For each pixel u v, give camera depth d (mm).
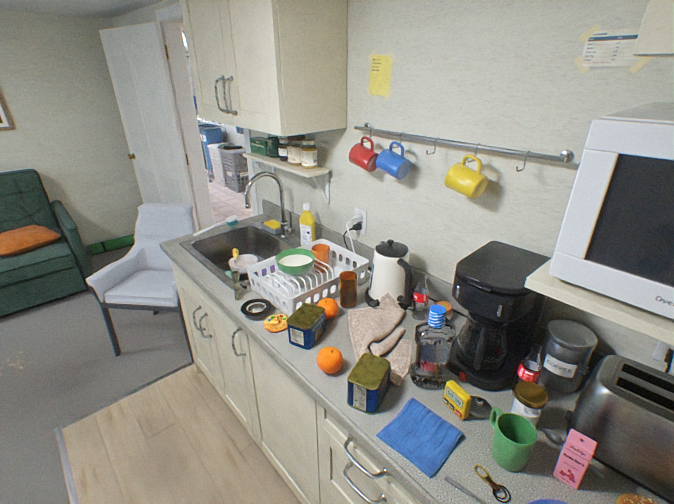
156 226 2449
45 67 3144
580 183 577
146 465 1769
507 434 858
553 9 876
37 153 3292
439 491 774
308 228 1722
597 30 827
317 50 1300
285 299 1262
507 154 1056
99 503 1618
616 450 787
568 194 969
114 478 1715
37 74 3126
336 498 1223
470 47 1045
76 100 3351
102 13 3017
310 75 1314
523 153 967
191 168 3010
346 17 1335
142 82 2914
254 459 1790
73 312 2875
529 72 953
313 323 1138
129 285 2300
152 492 1657
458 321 1284
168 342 2553
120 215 3901
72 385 2216
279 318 1276
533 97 963
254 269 1463
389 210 1469
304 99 1330
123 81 3120
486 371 1019
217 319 1630
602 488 779
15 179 3093
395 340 1168
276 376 1321
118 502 1621
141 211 2444
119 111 3594
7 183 3063
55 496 1647
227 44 1404
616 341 989
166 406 2073
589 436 822
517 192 1067
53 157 3375
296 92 1299
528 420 816
